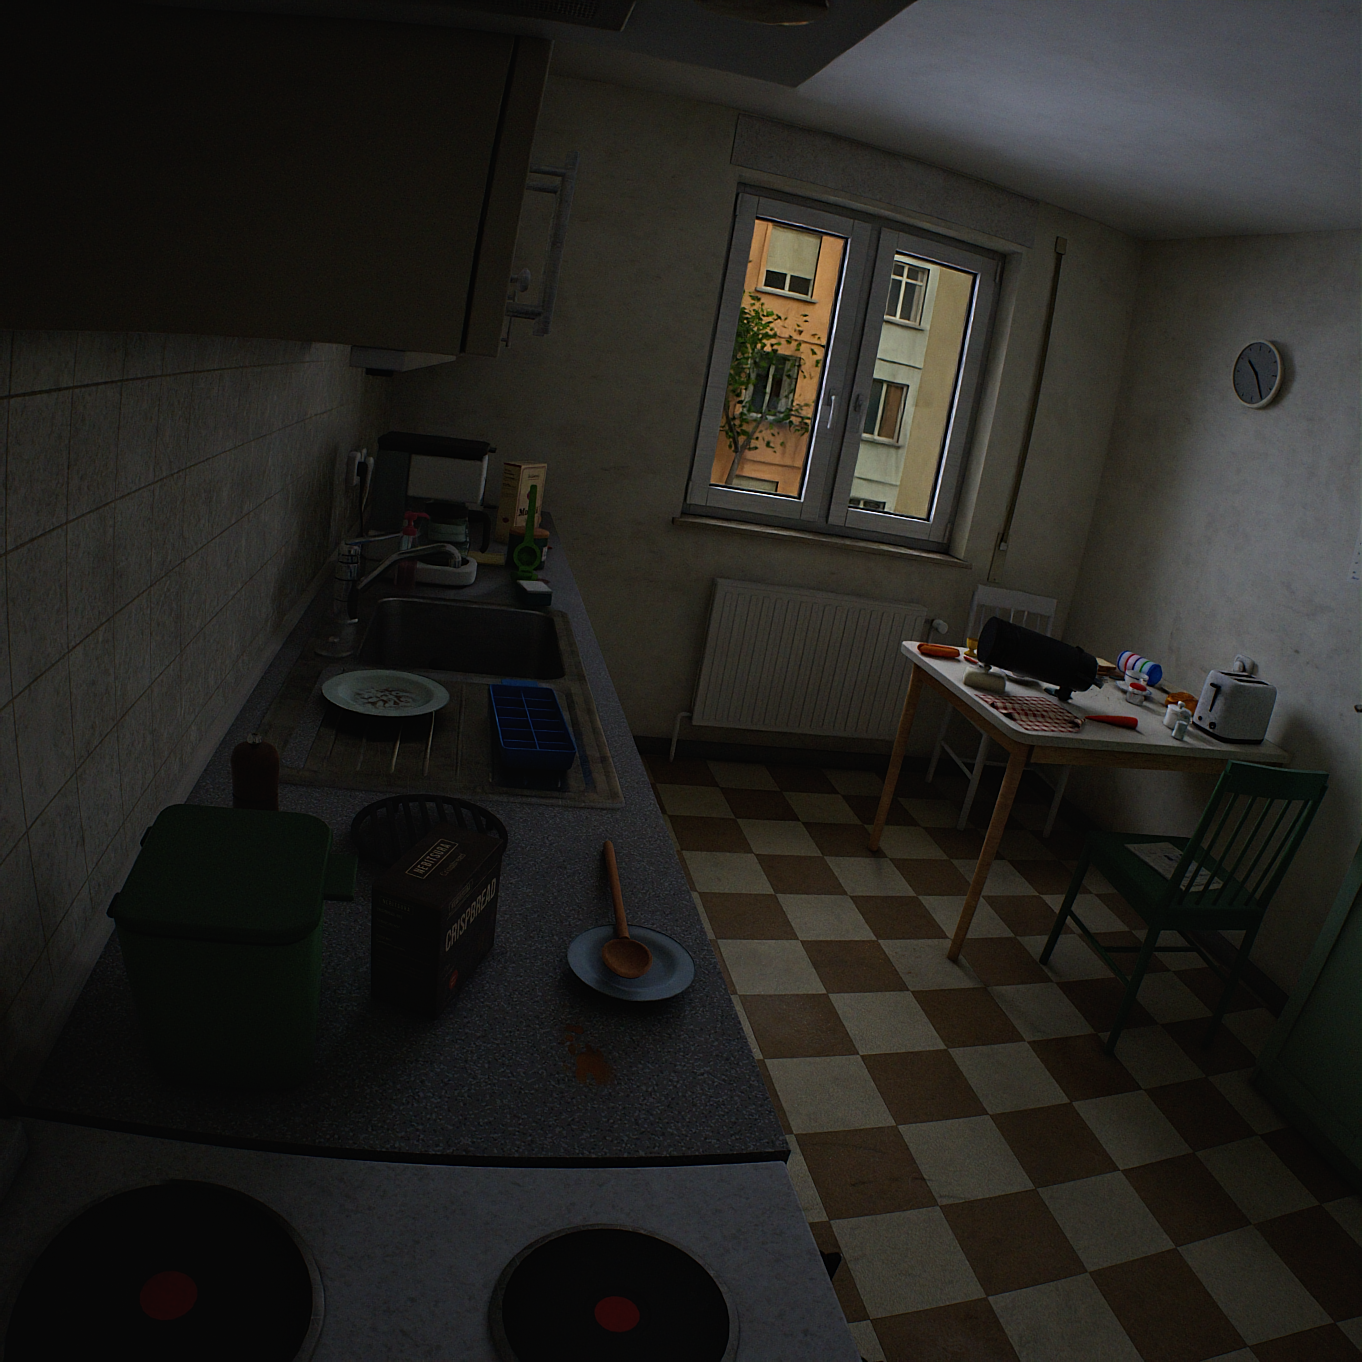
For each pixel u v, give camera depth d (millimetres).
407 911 728
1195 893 2215
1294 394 2608
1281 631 2673
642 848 1115
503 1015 781
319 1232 519
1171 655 3222
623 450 3315
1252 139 1940
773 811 3405
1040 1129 1931
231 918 577
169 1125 569
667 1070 749
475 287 438
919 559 3629
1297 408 2597
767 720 3679
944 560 3652
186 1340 411
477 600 2048
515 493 2628
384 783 1150
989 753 4063
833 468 3619
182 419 887
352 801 1095
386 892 728
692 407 3308
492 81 401
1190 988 2573
